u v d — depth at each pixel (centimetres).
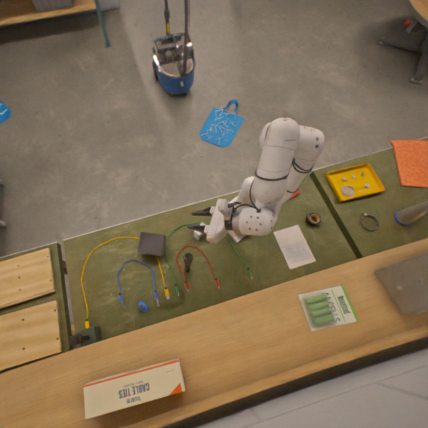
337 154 221.3
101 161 224.1
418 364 44.0
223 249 102.2
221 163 220.5
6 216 206.4
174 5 301.6
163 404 49.2
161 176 217.0
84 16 297.3
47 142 233.0
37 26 292.0
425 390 35.5
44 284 97.0
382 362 49.2
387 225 104.4
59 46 279.8
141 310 88.2
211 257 101.1
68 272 100.1
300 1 297.8
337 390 43.0
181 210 108.9
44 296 96.9
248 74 259.1
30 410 49.4
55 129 238.4
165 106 245.9
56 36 285.7
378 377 43.4
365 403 36.5
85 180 217.3
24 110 247.5
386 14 285.2
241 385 50.1
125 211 205.7
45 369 51.9
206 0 303.5
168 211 108.8
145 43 279.4
